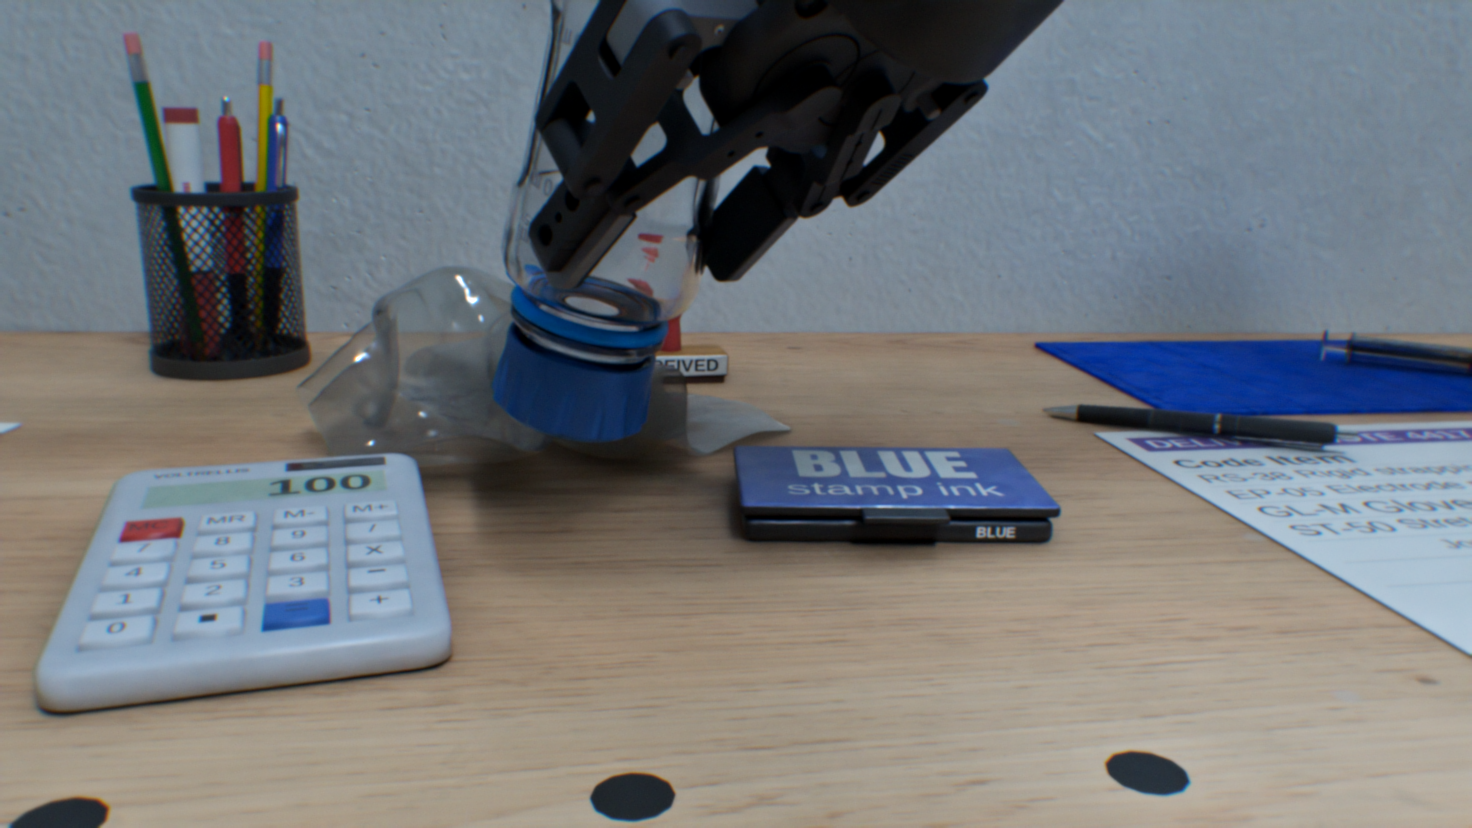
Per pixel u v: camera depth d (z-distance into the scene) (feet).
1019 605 1.217
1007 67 2.525
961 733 0.967
